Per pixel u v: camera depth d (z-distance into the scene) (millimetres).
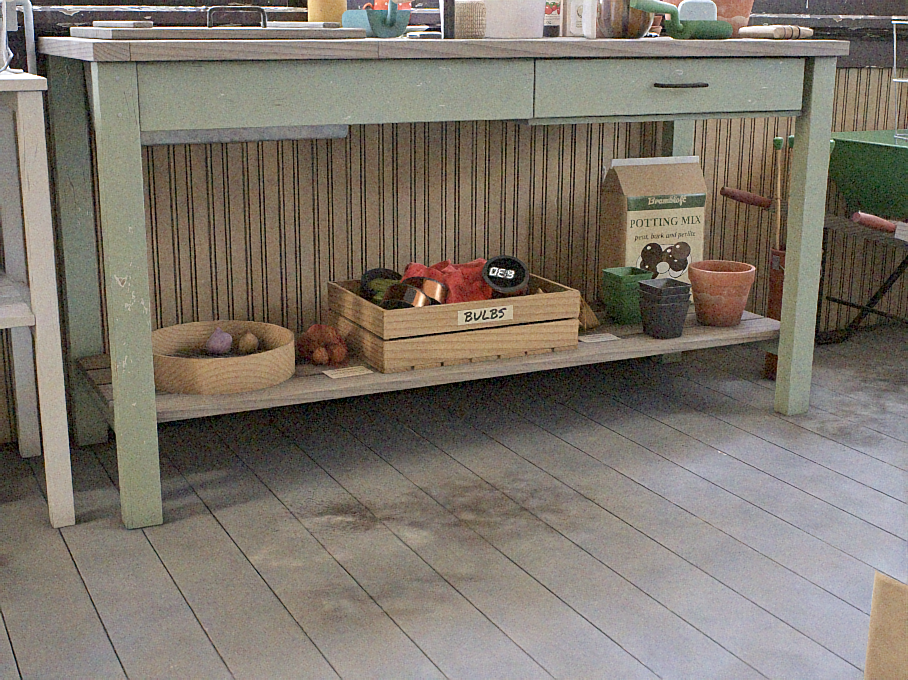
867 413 2897
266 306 2854
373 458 2579
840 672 1736
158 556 2106
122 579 2012
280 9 2650
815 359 3361
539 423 2811
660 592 1980
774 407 2911
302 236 2854
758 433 2751
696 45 2487
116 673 1721
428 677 1718
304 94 2171
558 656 1778
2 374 2618
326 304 2920
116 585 1990
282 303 2872
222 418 2831
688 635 1841
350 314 2615
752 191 3424
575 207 3173
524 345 2615
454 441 2687
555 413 2884
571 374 3203
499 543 2163
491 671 1735
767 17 3235
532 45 2319
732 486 2435
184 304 2763
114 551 2118
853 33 3404
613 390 3067
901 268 3493
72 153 2491
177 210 2707
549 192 3127
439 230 3011
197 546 2141
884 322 3776
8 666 1736
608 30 2591
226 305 2809
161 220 2696
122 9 2501
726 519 2273
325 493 2386
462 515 2285
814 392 3060
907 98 3607
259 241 2809
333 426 2781
